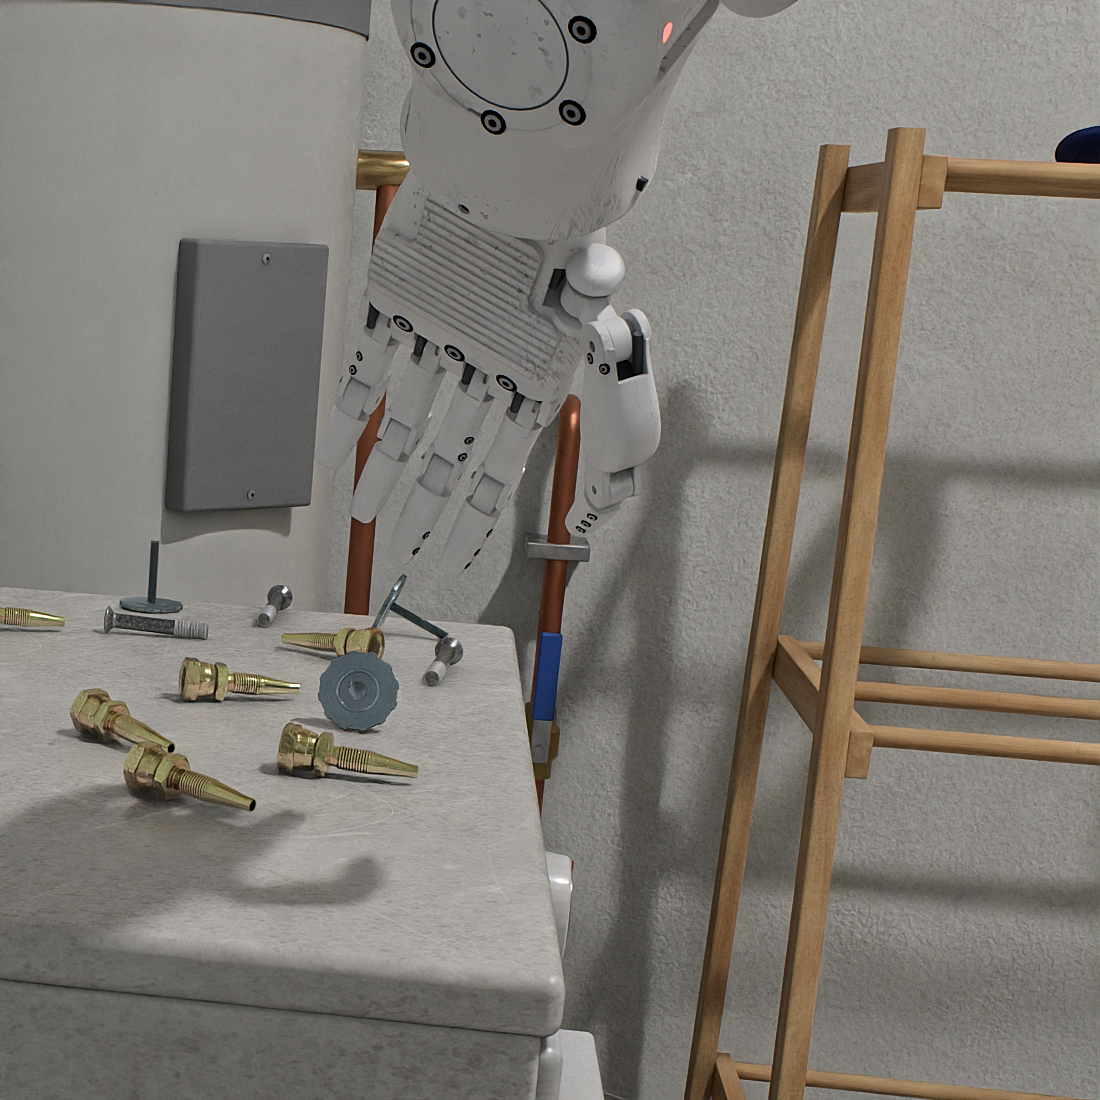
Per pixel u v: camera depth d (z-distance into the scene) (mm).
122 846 744
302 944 653
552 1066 646
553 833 2050
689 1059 1985
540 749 1933
